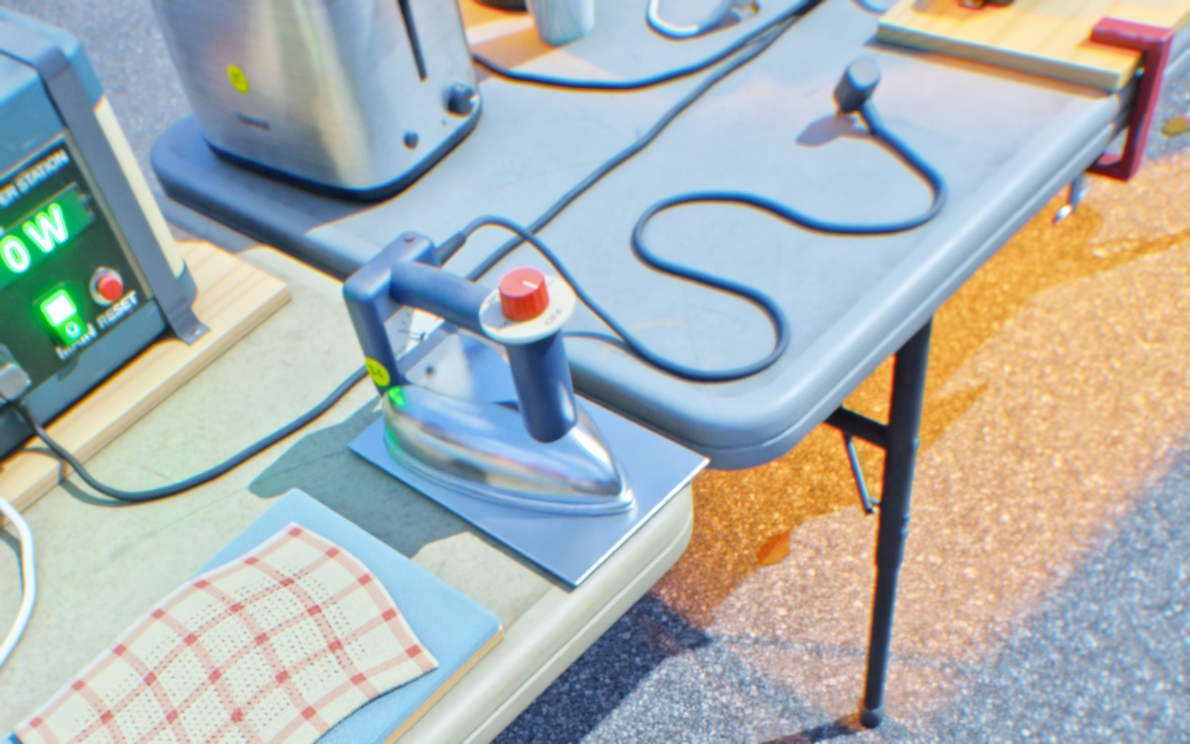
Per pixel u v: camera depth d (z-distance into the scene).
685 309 0.826
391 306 0.728
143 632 0.744
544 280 0.640
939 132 0.864
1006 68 0.884
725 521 1.677
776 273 0.823
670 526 0.732
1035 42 0.870
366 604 0.709
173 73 2.878
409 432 0.767
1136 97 0.856
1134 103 0.860
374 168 0.966
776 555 1.620
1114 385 1.639
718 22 1.014
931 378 1.729
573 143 0.972
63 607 0.816
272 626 0.721
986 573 1.522
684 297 0.833
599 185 0.932
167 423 0.901
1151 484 1.535
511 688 0.703
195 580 0.756
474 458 0.741
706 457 0.790
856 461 1.173
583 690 1.577
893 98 0.900
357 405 0.857
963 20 0.907
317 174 0.996
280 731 0.673
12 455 0.902
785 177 0.879
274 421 0.870
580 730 1.544
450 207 0.966
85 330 0.867
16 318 0.837
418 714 0.682
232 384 0.907
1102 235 1.803
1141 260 1.755
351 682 0.678
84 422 0.902
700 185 0.899
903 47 0.933
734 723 1.492
